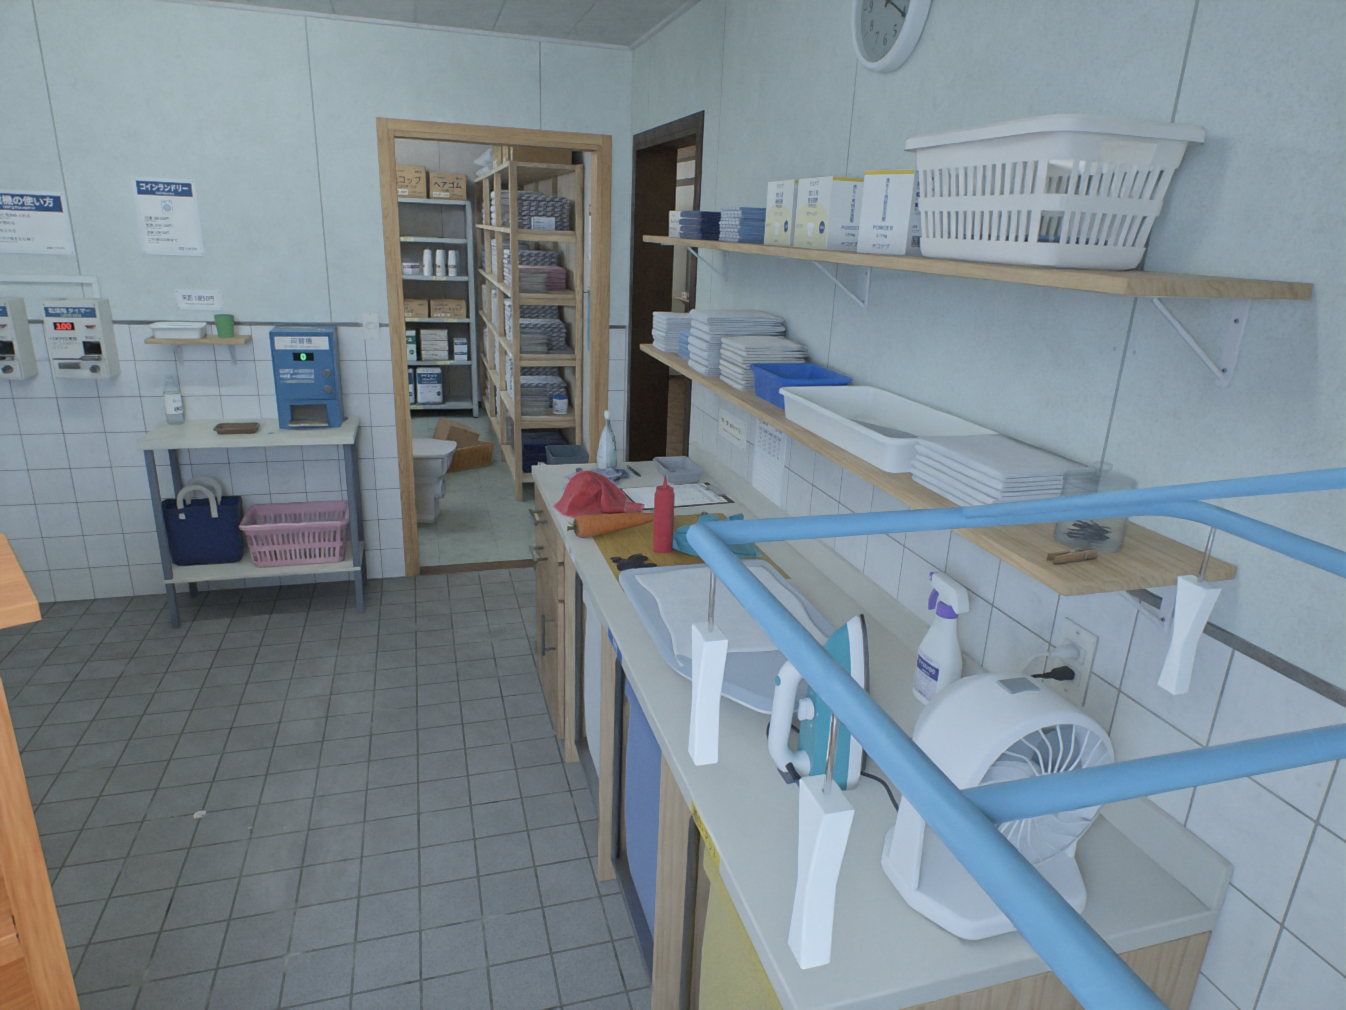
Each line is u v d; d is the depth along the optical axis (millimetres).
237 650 3358
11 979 1314
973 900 1045
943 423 1572
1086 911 1083
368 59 3397
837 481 2059
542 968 1991
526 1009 1886
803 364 2028
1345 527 925
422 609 3779
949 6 1542
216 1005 1862
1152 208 1064
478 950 2032
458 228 7305
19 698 2970
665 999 1724
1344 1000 954
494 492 5441
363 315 3683
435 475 4742
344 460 3494
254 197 3432
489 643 3503
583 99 3674
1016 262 1100
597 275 3921
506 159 5233
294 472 3811
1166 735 1168
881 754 193
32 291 3314
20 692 3006
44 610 3612
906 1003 970
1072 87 1269
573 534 2312
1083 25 1242
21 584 1069
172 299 3461
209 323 3523
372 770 2671
